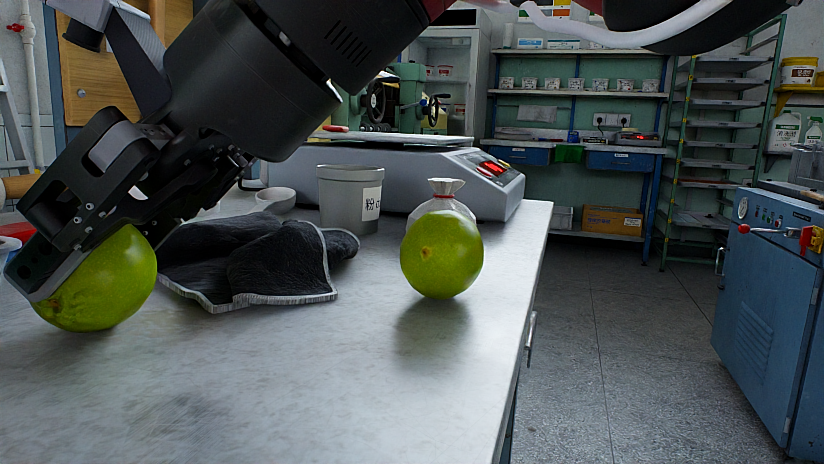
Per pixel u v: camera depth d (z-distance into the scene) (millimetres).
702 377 2024
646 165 3606
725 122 3321
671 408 1781
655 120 3962
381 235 561
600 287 3158
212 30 220
